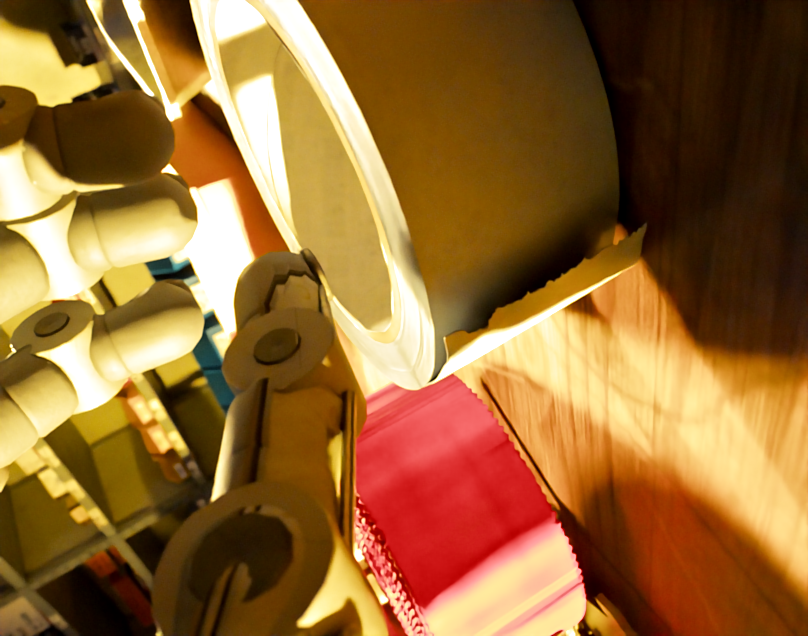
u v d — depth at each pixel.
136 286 2.398
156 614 0.083
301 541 0.085
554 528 0.217
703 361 0.149
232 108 0.200
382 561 0.223
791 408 0.133
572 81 0.132
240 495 0.092
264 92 0.199
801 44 0.098
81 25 1.601
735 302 0.133
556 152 0.134
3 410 0.126
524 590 0.215
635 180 0.141
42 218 0.123
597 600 0.252
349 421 0.111
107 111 0.112
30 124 0.109
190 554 0.088
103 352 0.136
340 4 0.121
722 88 0.113
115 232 0.129
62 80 1.995
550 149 0.133
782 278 0.120
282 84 0.200
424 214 0.126
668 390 0.165
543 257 0.144
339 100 0.125
